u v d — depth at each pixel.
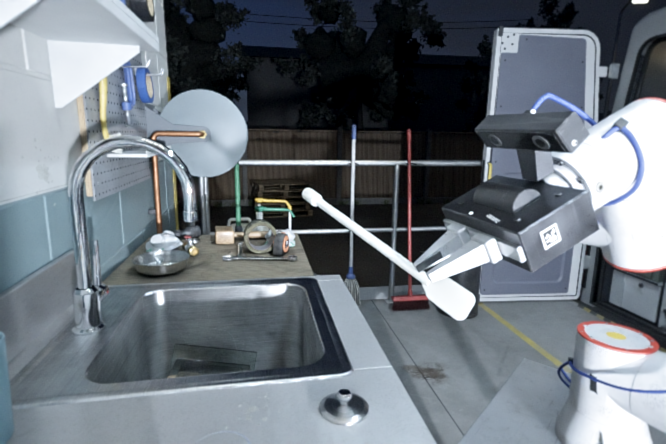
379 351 0.735
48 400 0.590
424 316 2.975
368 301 3.224
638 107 0.471
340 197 10.889
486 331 2.766
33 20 0.710
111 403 0.589
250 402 0.593
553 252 0.402
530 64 2.906
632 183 0.456
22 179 0.765
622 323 2.942
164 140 1.600
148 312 0.983
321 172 10.806
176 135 1.564
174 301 1.009
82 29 0.761
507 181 0.492
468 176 11.530
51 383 0.631
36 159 0.814
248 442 0.517
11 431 0.525
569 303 3.259
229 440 0.520
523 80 2.922
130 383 0.631
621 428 0.727
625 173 0.443
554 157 0.456
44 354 0.710
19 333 0.718
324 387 0.629
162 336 1.012
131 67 1.241
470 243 0.434
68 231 0.939
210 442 0.517
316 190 10.884
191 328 1.025
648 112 0.460
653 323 2.923
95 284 0.840
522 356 2.464
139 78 1.363
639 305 3.000
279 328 1.063
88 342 0.751
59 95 0.885
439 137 11.171
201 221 2.765
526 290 3.235
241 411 0.574
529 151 0.444
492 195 0.451
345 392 0.573
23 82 0.777
